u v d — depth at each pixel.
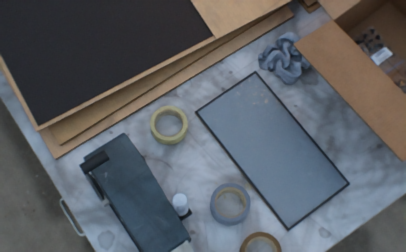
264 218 1.615
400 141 1.461
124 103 1.694
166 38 1.719
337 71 1.524
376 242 2.478
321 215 1.621
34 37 1.714
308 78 1.759
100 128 1.684
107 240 1.589
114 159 1.457
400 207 2.530
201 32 1.728
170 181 1.646
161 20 1.739
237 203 1.628
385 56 1.756
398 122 1.485
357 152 1.683
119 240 1.589
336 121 1.714
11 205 2.507
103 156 1.368
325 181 1.641
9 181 2.542
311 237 1.600
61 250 2.447
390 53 1.761
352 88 1.508
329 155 1.679
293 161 1.659
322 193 1.629
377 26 1.816
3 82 1.739
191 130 1.698
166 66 1.737
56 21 1.732
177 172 1.655
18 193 2.525
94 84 1.667
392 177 1.660
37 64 1.685
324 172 1.649
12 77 1.674
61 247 2.451
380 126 1.471
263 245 1.591
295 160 1.660
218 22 1.733
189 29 1.730
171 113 1.702
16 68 1.680
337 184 1.638
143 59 1.695
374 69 1.547
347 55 1.553
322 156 1.665
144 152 1.674
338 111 1.725
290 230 1.605
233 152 1.665
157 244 1.487
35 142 1.679
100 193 1.478
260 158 1.660
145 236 1.476
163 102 1.726
